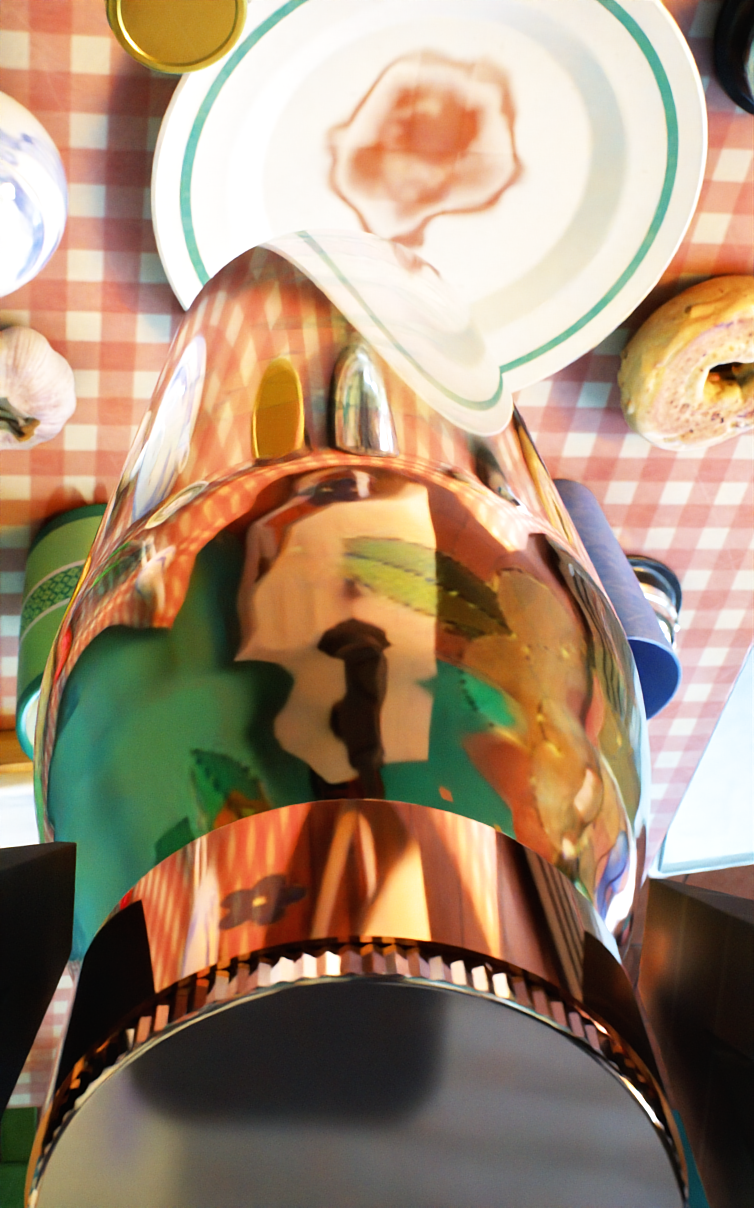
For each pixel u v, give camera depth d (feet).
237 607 0.530
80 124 2.100
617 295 2.353
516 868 0.428
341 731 0.479
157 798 0.487
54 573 2.468
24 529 2.591
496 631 0.531
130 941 0.416
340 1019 0.368
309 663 0.500
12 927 0.411
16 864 0.412
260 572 0.542
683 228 2.276
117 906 0.447
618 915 0.517
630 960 8.787
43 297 2.282
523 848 0.443
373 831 0.423
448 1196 0.387
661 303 2.451
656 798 3.396
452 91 2.126
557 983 0.384
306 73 2.077
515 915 0.403
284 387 0.725
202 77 2.011
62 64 2.037
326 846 0.416
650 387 2.428
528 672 0.524
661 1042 0.450
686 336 2.370
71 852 0.463
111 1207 0.386
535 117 2.175
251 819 0.438
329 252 1.075
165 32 1.256
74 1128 0.377
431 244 2.297
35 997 0.438
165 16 1.247
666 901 0.453
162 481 0.662
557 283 2.345
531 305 2.366
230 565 0.551
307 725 0.482
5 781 2.817
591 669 0.559
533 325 2.380
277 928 0.383
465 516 0.585
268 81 2.042
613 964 0.430
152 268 2.273
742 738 5.113
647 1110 0.380
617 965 0.435
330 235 1.148
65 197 2.007
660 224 2.273
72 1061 0.392
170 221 2.152
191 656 0.520
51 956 0.451
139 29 1.251
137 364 2.389
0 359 2.231
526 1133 0.381
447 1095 0.377
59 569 2.468
